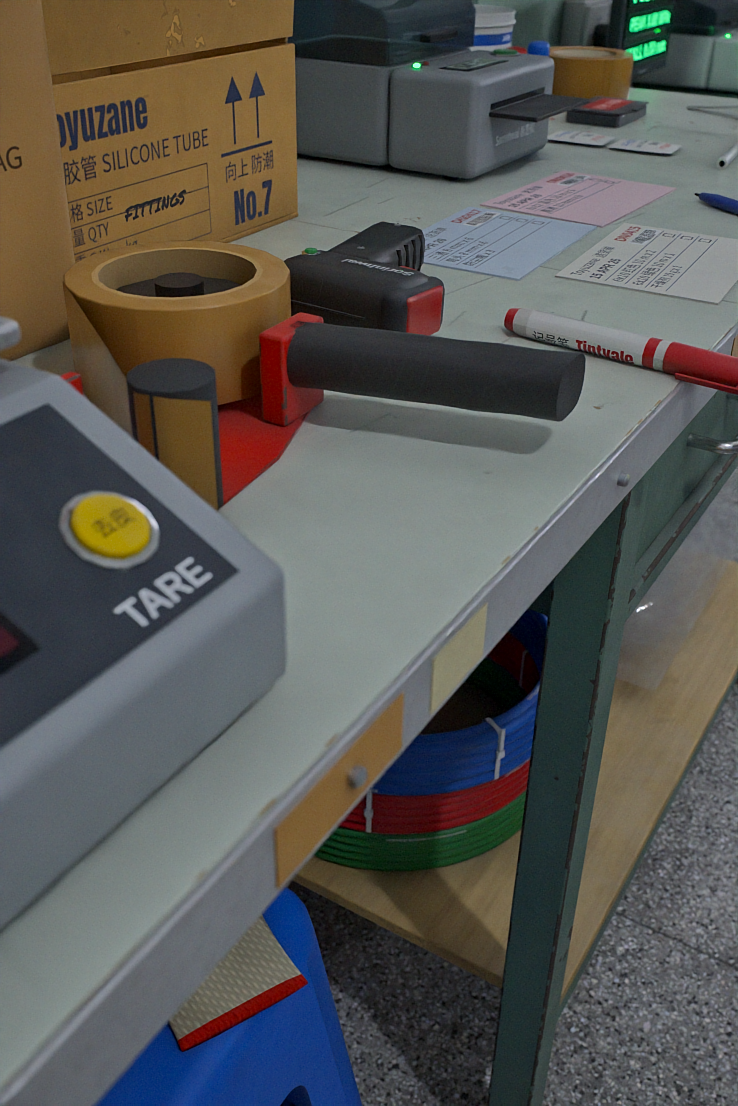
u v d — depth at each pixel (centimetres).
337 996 115.5
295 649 35.8
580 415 51.9
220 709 30.8
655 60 170.4
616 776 115.5
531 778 75.4
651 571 74.7
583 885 102.8
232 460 47.0
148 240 68.7
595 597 65.7
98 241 65.0
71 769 25.7
